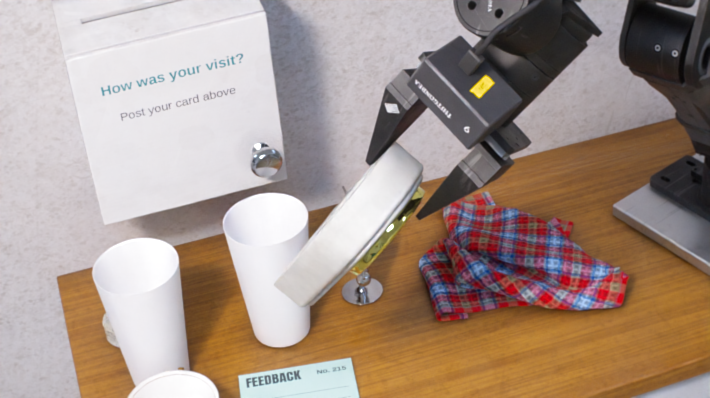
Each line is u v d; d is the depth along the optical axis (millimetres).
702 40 1135
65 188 1448
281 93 1465
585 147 1627
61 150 1419
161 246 1302
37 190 1438
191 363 1373
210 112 1289
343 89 1488
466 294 1418
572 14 935
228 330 1410
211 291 1465
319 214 1562
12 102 1367
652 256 1447
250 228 1361
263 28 1253
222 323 1420
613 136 1641
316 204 1569
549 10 900
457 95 892
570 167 1595
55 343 1568
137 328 1268
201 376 1280
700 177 1504
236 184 1348
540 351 1342
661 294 1395
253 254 1287
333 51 1455
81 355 1396
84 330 1429
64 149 1420
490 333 1371
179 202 1339
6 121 1377
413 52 1488
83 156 1432
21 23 1318
